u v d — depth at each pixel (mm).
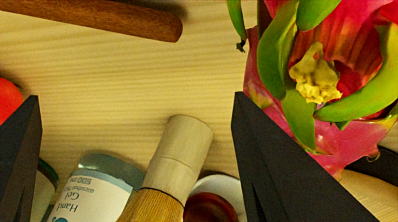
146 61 467
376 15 188
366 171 443
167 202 479
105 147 595
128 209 474
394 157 447
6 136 141
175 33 400
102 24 420
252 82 315
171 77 472
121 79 497
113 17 410
